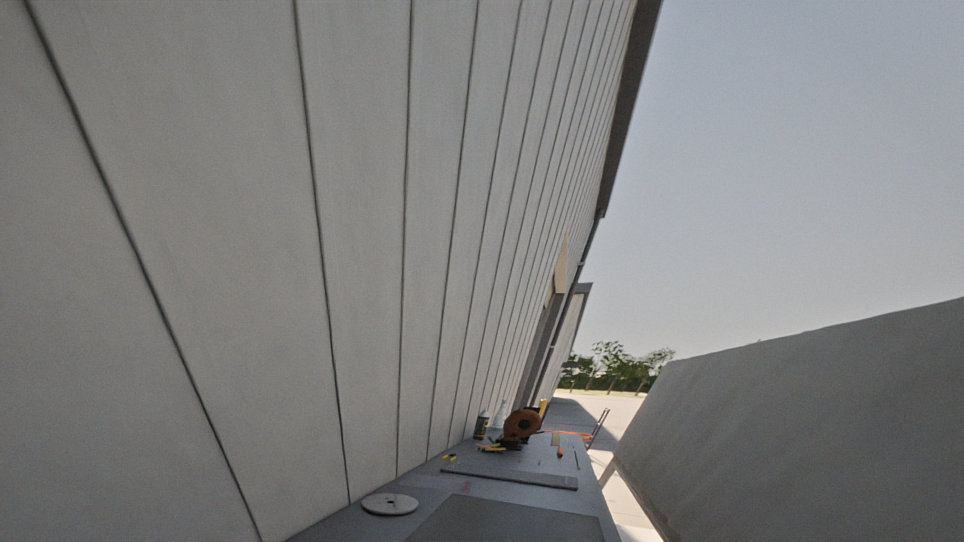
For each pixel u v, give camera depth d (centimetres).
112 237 25.4
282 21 30.3
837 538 40.0
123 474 32.2
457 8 50.4
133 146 24.6
